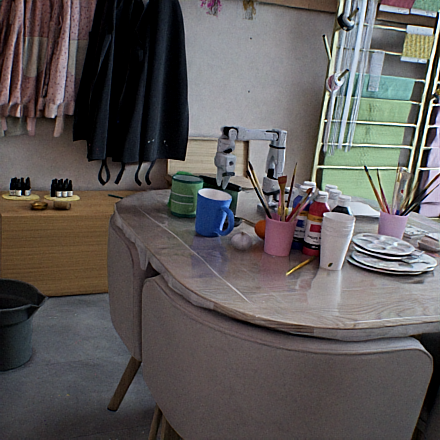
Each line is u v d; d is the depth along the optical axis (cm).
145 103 322.5
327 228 149.7
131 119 319.8
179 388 134.6
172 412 139.5
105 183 331.0
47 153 320.7
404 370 126.5
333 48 357.4
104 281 306.4
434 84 396.7
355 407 124.8
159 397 146.4
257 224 167.2
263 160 376.7
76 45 299.0
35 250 286.9
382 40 387.2
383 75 379.2
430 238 178.0
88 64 304.1
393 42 391.2
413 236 187.0
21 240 282.7
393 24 387.1
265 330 122.2
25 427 201.2
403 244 167.7
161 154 342.4
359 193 397.1
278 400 122.3
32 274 289.7
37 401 215.5
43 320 273.6
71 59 299.5
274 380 121.0
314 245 159.2
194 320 127.1
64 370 236.5
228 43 344.7
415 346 126.7
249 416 125.0
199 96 346.8
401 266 155.0
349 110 376.3
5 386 222.0
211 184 191.4
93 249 298.9
